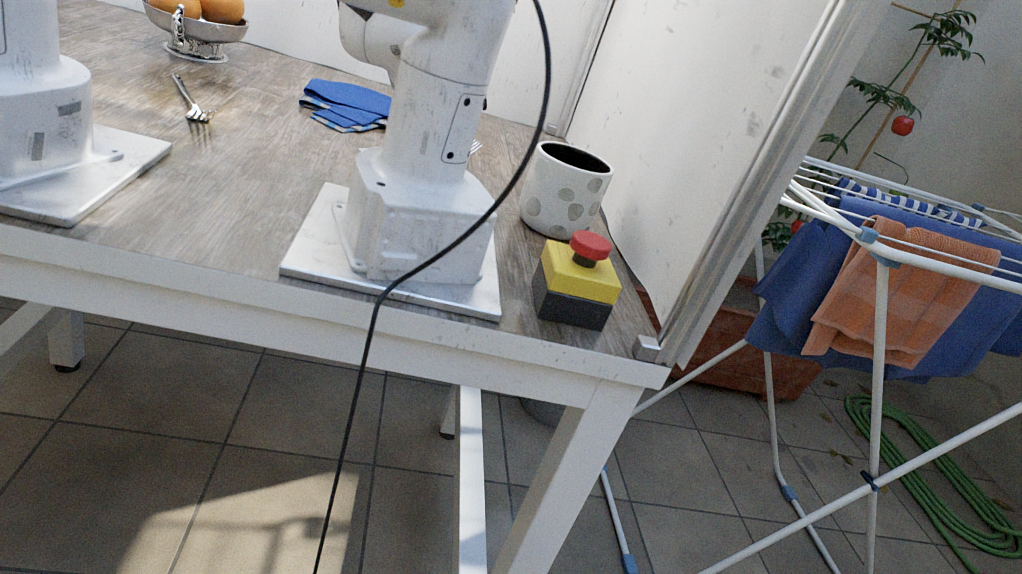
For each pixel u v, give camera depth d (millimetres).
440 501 1384
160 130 687
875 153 1881
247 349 1617
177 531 1142
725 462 1822
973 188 2171
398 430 1532
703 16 711
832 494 1846
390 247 522
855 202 1057
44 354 1400
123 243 488
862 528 1752
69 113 514
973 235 1115
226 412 1416
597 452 645
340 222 596
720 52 652
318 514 1262
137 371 1440
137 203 544
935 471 2138
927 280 1039
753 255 2232
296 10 1087
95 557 1059
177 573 1078
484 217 438
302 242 552
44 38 492
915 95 1971
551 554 728
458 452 1235
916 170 2113
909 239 996
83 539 1079
